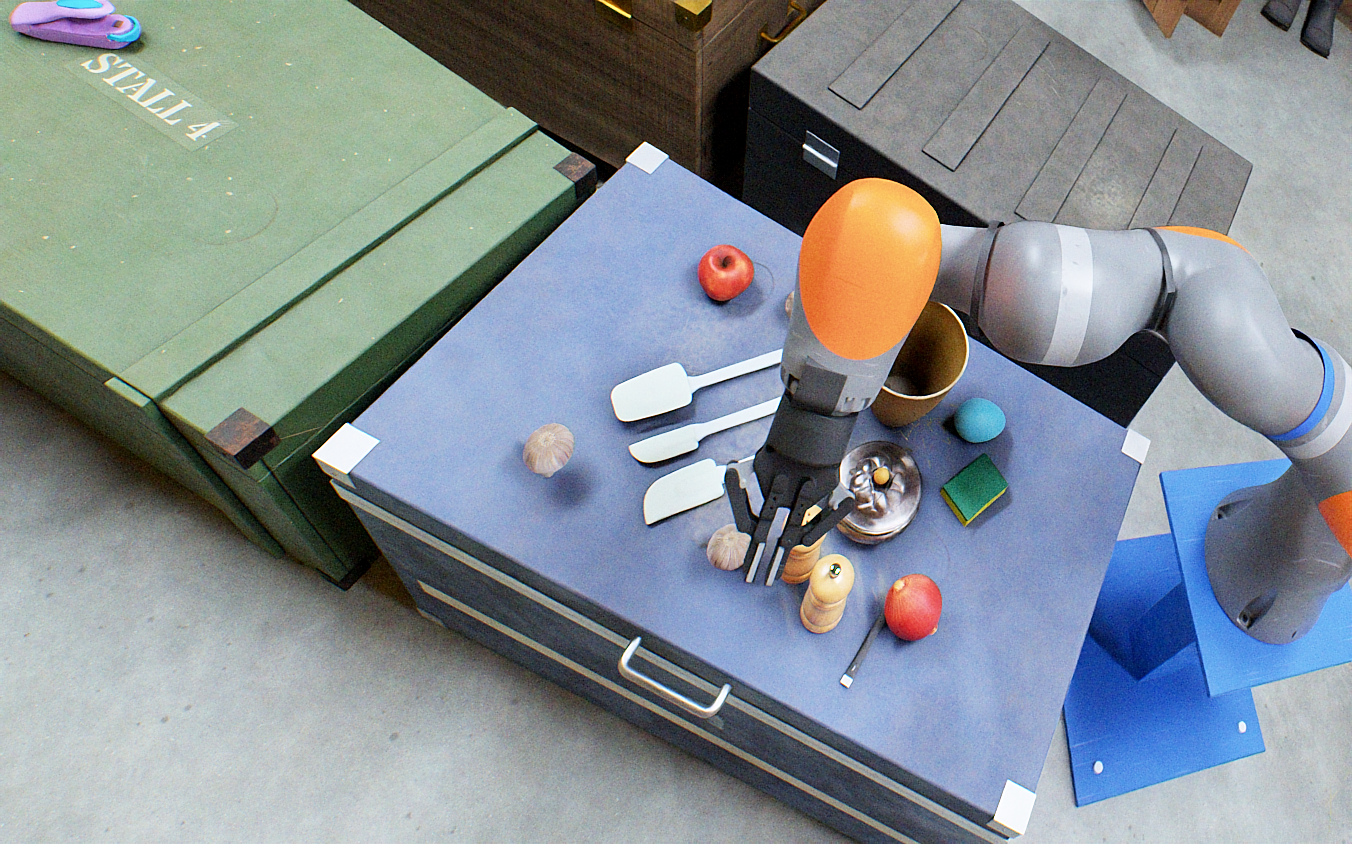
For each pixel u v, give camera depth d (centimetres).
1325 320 264.8
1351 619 151.4
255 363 108.3
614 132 176.8
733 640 104.8
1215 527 147.1
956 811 109.9
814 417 82.1
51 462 133.6
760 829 144.9
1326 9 344.3
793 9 187.7
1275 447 231.2
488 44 170.3
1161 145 187.0
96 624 126.4
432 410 104.8
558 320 116.1
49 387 126.0
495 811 133.0
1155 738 177.5
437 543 105.1
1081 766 169.0
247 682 129.5
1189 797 175.2
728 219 134.1
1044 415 138.3
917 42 172.9
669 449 112.0
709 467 113.1
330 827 125.2
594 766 140.5
